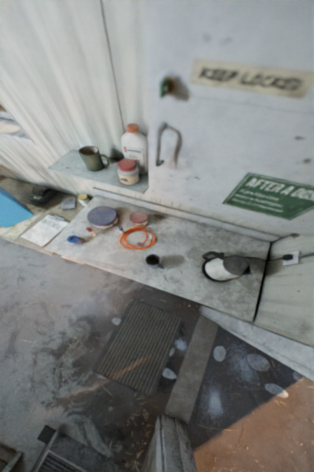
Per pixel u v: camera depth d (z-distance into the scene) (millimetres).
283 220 482
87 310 1572
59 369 1356
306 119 244
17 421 1210
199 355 1400
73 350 1419
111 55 394
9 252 1861
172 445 993
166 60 233
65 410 1238
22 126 744
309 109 232
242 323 839
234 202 477
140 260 912
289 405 1253
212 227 1017
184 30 201
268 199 422
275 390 1292
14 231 1165
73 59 428
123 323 1514
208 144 333
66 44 403
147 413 1231
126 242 949
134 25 336
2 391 1290
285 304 667
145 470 1034
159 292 1653
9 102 636
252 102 246
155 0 187
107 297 1629
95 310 1572
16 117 702
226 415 1227
